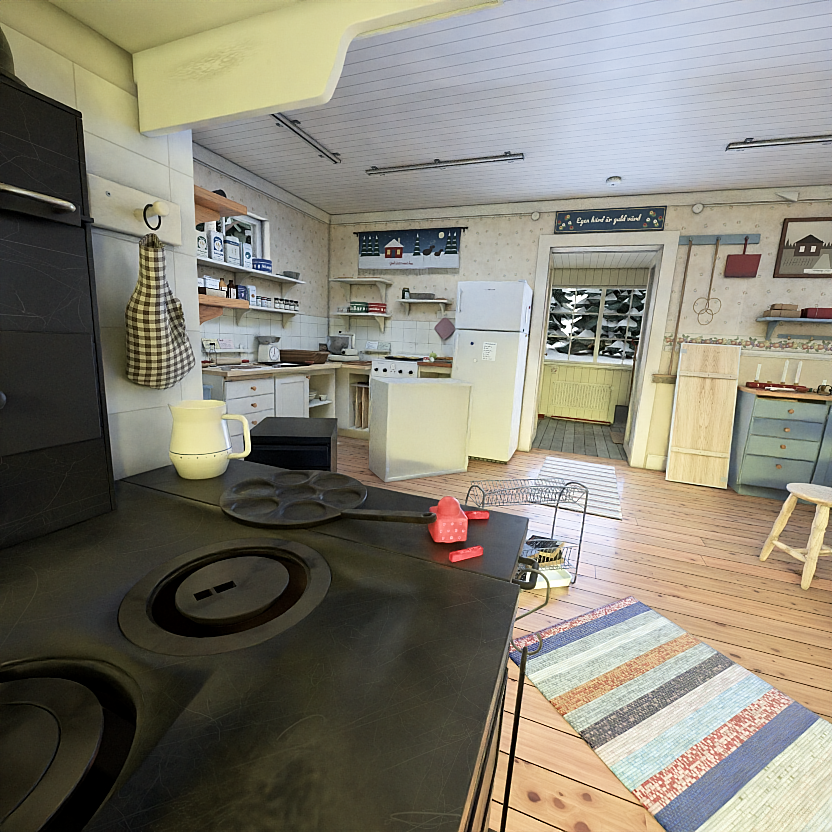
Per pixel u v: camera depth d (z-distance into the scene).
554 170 3.056
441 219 4.122
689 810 0.944
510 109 2.289
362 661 0.344
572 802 0.957
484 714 0.300
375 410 3.162
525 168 3.051
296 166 3.240
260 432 1.919
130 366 0.692
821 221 3.061
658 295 3.527
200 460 0.720
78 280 0.516
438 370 3.798
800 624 1.650
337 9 0.524
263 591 0.430
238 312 3.494
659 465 3.738
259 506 0.624
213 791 0.239
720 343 3.433
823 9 1.485
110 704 0.504
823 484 2.975
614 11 1.570
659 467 3.740
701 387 3.418
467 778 0.255
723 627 1.612
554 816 0.926
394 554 0.519
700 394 3.416
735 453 3.287
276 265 3.896
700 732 1.146
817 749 1.106
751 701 1.258
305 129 2.640
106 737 0.362
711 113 2.200
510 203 3.805
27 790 0.232
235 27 0.583
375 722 0.289
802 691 1.311
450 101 2.245
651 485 3.310
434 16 0.501
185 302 0.802
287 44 0.558
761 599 1.812
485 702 0.311
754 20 1.562
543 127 2.459
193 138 2.836
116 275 0.677
